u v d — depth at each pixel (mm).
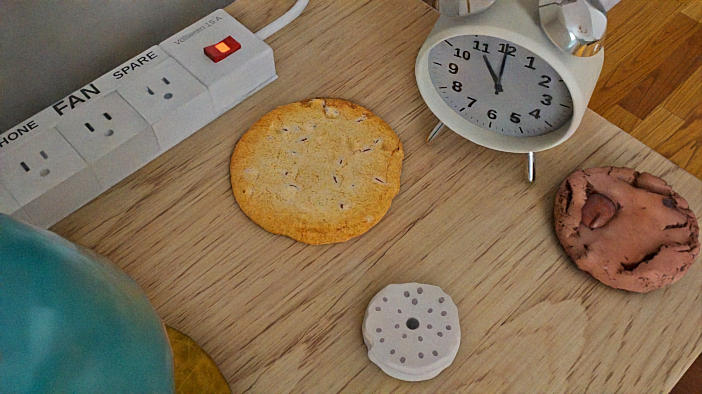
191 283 385
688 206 398
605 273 371
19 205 382
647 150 436
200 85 433
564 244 388
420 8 516
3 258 185
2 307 176
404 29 503
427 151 437
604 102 1273
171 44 455
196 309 376
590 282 382
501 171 427
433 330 349
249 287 383
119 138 409
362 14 513
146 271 390
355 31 503
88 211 414
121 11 569
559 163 430
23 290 182
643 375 351
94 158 400
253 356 360
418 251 395
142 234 404
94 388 196
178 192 421
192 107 431
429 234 402
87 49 568
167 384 232
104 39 574
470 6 338
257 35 476
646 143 1215
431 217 408
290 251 396
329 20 510
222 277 387
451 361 349
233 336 366
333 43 496
